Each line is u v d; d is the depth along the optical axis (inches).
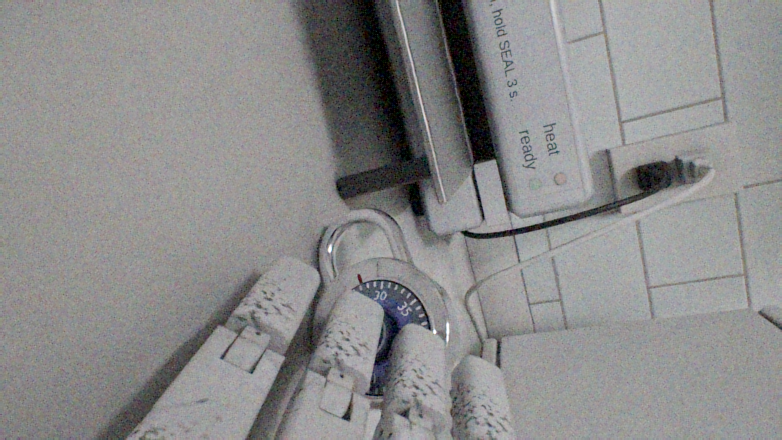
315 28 8.06
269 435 4.55
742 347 12.33
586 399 11.86
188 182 4.16
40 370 2.65
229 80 5.14
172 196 3.94
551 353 14.63
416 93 6.00
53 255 2.86
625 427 10.48
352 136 8.80
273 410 4.69
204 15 4.93
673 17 17.09
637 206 18.17
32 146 2.87
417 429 3.40
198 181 4.30
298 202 6.13
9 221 2.66
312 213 6.47
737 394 10.60
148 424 2.31
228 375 2.82
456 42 12.31
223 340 3.04
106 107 3.47
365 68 10.67
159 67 4.11
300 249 5.92
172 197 3.94
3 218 2.63
